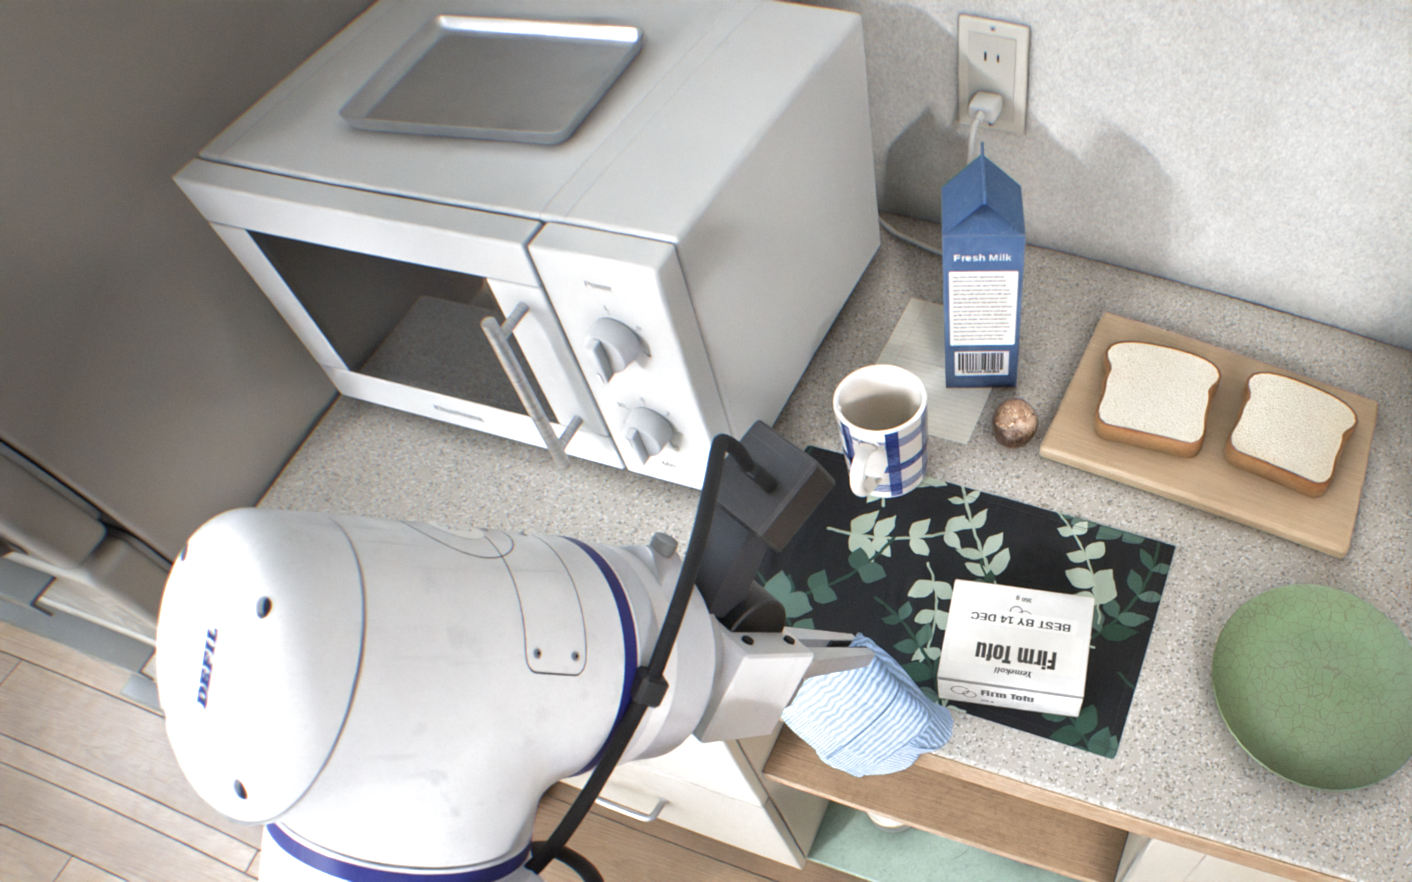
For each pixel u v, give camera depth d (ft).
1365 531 3.061
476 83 2.453
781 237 2.684
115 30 2.213
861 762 2.143
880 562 2.927
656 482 3.030
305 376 3.130
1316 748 2.692
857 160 3.004
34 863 5.181
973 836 3.921
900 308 3.397
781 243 2.697
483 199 2.229
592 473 3.039
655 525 2.959
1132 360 3.166
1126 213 3.329
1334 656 2.824
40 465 2.357
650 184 2.255
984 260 2.740
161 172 2.415
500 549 1.066
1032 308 3.421
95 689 5.712
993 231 2.656
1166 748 2.709
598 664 1.137
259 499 3.094
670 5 2.655
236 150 2.324
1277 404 3.115
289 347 3.022
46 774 5.433
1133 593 2.916
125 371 2.489
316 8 2.683
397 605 0.893
